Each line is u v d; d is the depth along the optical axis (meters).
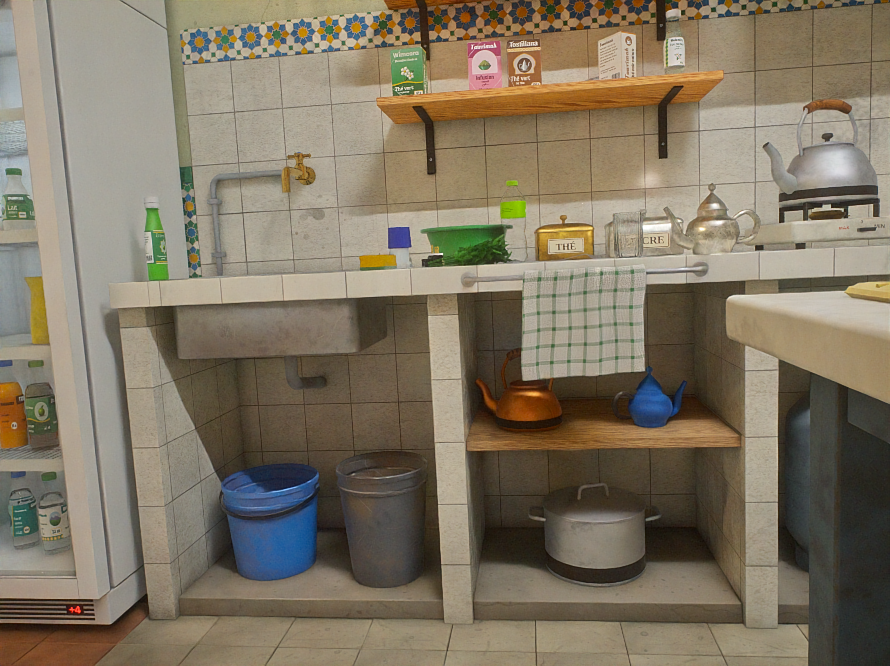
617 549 1.689
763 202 1.918
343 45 1.999
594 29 1.918
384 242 2.054
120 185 1.777
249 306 1.678
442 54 1.973
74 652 1.615
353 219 2.057
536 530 2.072
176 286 1.608
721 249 1.550
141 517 1.719
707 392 1.848
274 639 1.628
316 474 1.954
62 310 1.556
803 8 1.848
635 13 1.898
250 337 1.687
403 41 1.978
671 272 1.422
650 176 1.945
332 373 2.120
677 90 1.732
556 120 1.957
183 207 2.113
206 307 1.691
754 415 1.518
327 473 2.159
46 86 1.515
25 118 1.514
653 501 2.050
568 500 1.791
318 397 2.134
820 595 0.422
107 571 1.666
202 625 1.710
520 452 2.080
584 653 1.513
